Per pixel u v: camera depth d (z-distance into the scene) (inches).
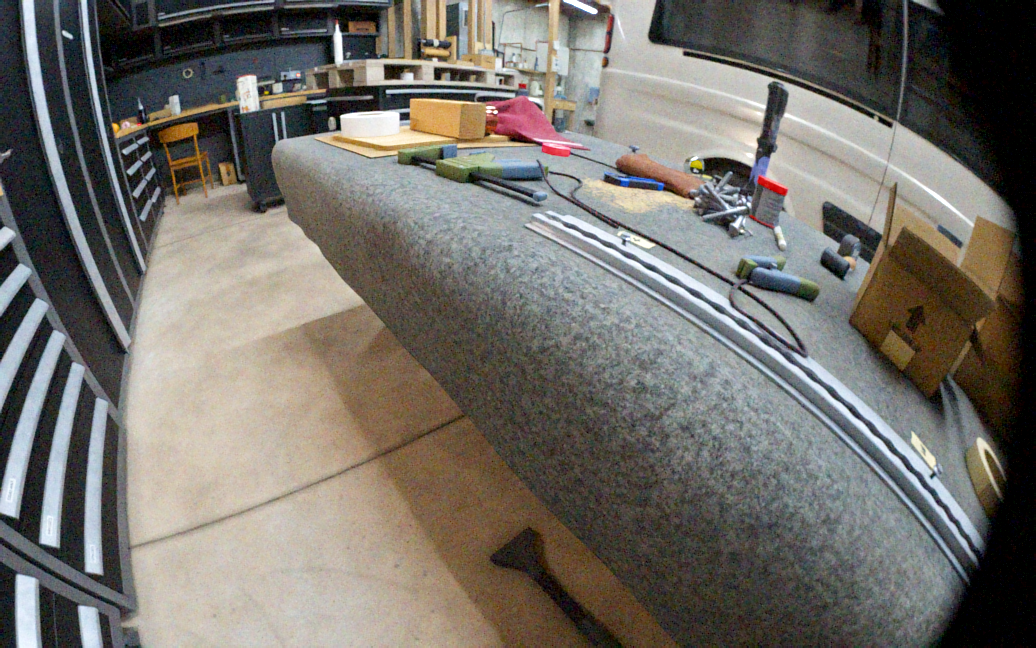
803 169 39.90
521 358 12.19
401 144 28.72
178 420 44.57
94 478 27.05
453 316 15.02
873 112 20.09
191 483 36.99
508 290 12.48
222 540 31.78
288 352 56.20
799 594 3.67
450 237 14.98
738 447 6.24
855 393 5.99
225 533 32.48
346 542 32.71
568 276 11.57
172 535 31.33
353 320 62.67
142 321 63.87
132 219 72.83
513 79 110.71
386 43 156.39
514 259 12.86
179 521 32.84
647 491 8.14
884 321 6.98
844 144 28.84
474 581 29.10
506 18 173.39
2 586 9.53
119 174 65.62
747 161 51.03
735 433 6.43
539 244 13.65
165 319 64.20
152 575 27.16
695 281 11.36
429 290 15.92
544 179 22.24
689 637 7.04
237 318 63.85
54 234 31.95
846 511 3.54
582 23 183.30
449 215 16.09
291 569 30.03
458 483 38.11
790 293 11.16
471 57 108.38
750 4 56.55
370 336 59.12
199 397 48.19
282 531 33.32
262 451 41.43
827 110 29.53
